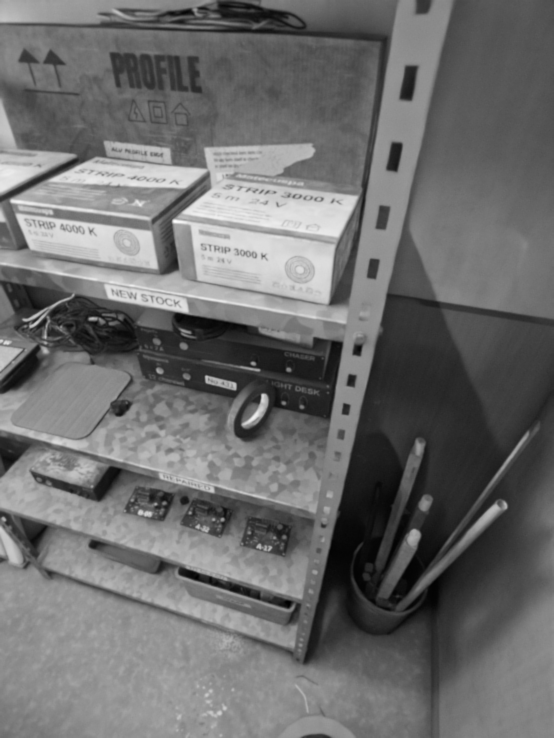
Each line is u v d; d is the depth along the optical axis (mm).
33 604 1444
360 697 1267
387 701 1261
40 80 657
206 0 627
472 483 1153
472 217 720
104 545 1478
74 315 1064
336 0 587
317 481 768
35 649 1345
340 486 649
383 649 1362
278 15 555
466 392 961
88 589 1484
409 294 844
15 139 736
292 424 870
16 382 947
